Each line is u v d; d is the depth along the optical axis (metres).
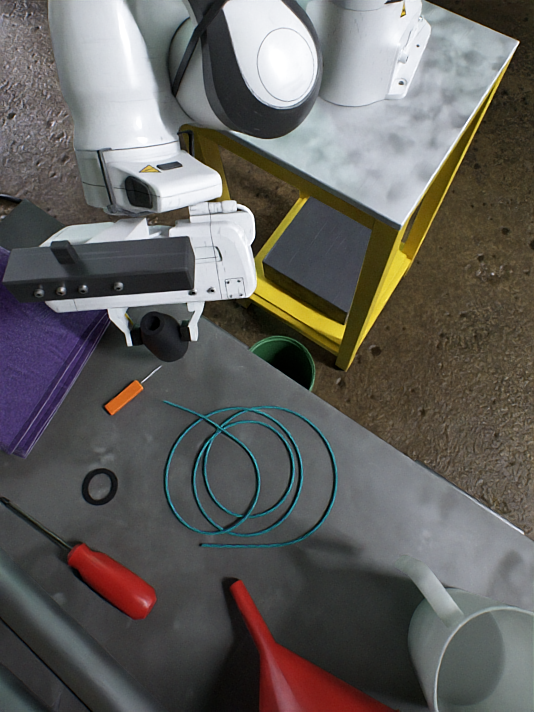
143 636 0.472
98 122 0.383
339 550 0.498
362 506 0.513
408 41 0.727
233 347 0.579
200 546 0.500
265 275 1.360
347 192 0.660
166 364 0.572
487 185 1.662
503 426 1.365
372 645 0.467
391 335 1.468
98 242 0.341
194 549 0.499
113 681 0.432
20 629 0.445
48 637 0.441
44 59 1.893
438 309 1.497
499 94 1.809
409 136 0.694
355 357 1.444
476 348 1.449
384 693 0.453
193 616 0.477
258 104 0.355
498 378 1.416
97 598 0.484
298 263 1.281
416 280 1.534
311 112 0.711
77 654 0.437
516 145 1.723
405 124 0.702
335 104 0.716
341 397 1.400
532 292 1.514
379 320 1.486
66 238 0.432
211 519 0.508
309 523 0.507
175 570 0.492
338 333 1.314
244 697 0.453
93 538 0.504
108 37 0.359
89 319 0.579
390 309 1.499
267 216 1.624
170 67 0.409
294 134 0.697
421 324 1.480
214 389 0.561
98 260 0.331
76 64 0.365
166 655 0.466
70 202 1.651
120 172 0.385
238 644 0.469
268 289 1.363
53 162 1.713
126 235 0.363
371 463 0.529
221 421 0.547
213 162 0.850
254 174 1.686
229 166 1.699
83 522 0.510
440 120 0.704
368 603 0.480
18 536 0.505
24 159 1.723
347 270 1.272
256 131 0.378
